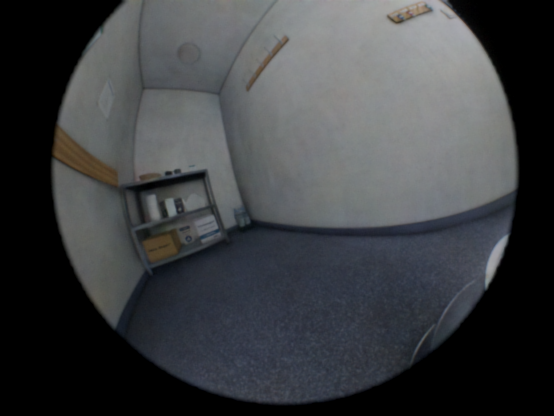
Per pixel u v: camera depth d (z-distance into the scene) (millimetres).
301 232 941
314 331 174
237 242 1054
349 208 639
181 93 1326
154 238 618
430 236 280
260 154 1170
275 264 603
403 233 412
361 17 292
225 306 312
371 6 212
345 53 455
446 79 157
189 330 142
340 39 436
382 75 375
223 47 1019
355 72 460
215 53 1056
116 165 445
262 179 1222
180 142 1263
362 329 126
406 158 394
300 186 881
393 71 331
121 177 510
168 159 1117
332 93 582
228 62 1289
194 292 380
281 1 551
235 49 1120
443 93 194
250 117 1195
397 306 136
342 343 107
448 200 249
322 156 714
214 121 1692
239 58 1209
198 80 1351
